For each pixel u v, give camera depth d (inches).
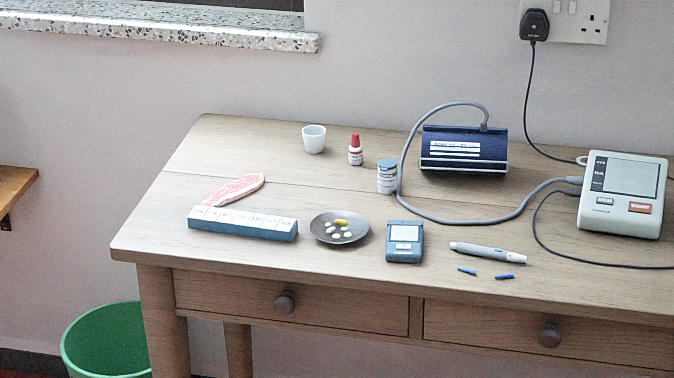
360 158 76.09
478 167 73.22
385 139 79.32
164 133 86.53
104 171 89.65
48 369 102.15
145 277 70.36
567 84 77.12
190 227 69.94
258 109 83.58
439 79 79.06
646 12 73.35
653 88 75.89
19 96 87.78
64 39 84.23
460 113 80.05
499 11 75.54
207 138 79.87
